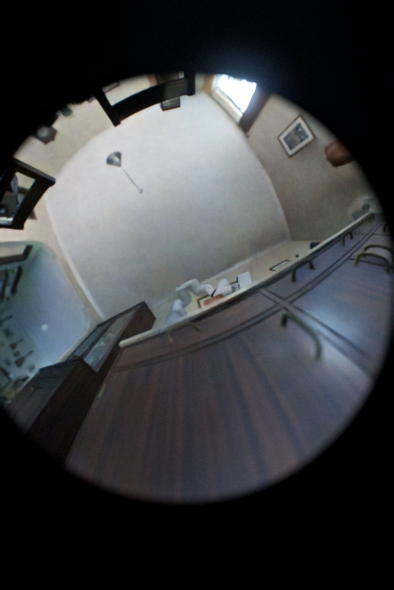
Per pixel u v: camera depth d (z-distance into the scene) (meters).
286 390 0.102
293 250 1.430
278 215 1.731
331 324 0.124
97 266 2.075
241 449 0.067
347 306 0.117
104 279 2.158
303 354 0.126
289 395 0.094
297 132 0.467
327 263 0.237
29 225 1.143
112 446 0.100
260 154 1.215
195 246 1.975
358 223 0.237
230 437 0.086
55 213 1.661
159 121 1.134
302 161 0.721
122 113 0.176
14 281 1.652
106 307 2.354
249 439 0.074
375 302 0.070
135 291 2.233
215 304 0.384
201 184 1.631
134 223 1.846
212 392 0.159
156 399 0.184
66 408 0.282
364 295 0.096
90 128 0.864
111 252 1.997
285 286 0.287
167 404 0.167
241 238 1.913
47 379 0.413
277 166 1.124
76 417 0.291
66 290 2.133
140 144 1.329
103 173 1.493
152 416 0.151
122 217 1.804
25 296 2.220
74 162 1.310
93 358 1.380
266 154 1.121
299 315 0.187
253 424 0.088
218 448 0.078
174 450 0.089
